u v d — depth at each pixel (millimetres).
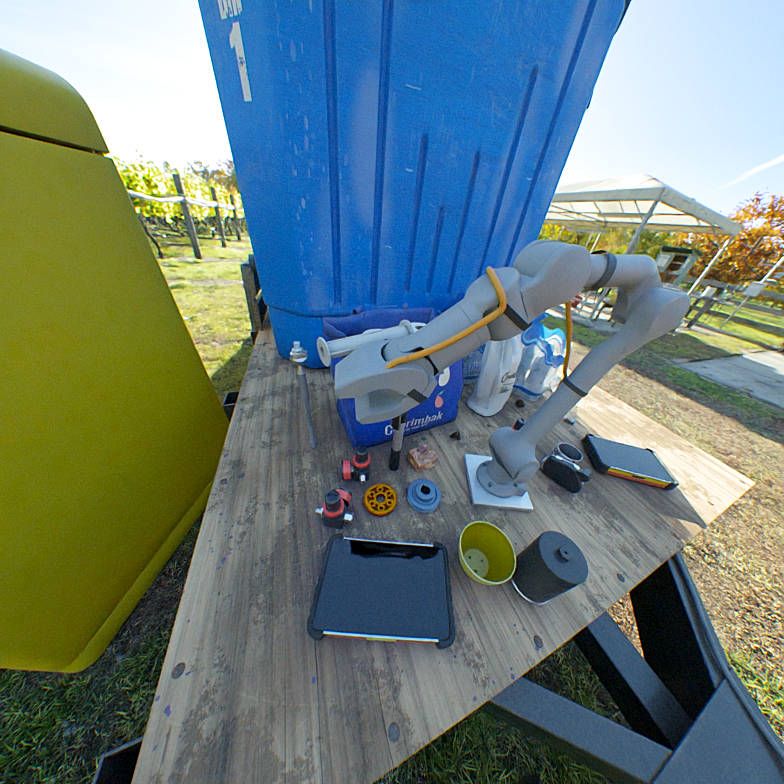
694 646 429
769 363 4174
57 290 478
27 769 467
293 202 586
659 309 314
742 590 937
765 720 347
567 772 552
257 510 466
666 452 765
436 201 698
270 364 919
